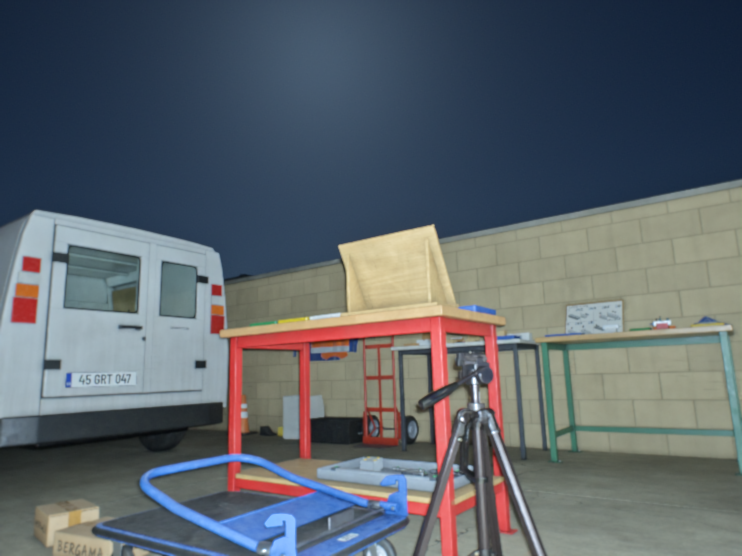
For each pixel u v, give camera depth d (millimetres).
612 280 4146
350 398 5513
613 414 4019
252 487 2295
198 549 1418
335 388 5648
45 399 3448
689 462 3486
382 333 1993
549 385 3735
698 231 3842
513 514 2355
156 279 4196
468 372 1391
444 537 1733
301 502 1734
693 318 3791
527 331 4494
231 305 6840
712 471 3169
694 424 3706
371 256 2057
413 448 4538
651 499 2546
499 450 1297
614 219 4195
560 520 2239
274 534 1457
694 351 3762
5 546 2114
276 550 1275
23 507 2783
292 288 6223
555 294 4395
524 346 4094
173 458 4384
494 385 2195
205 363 4457
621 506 2434
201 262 4577
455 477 2115
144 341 4042
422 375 5042
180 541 1487
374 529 1552
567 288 4343
